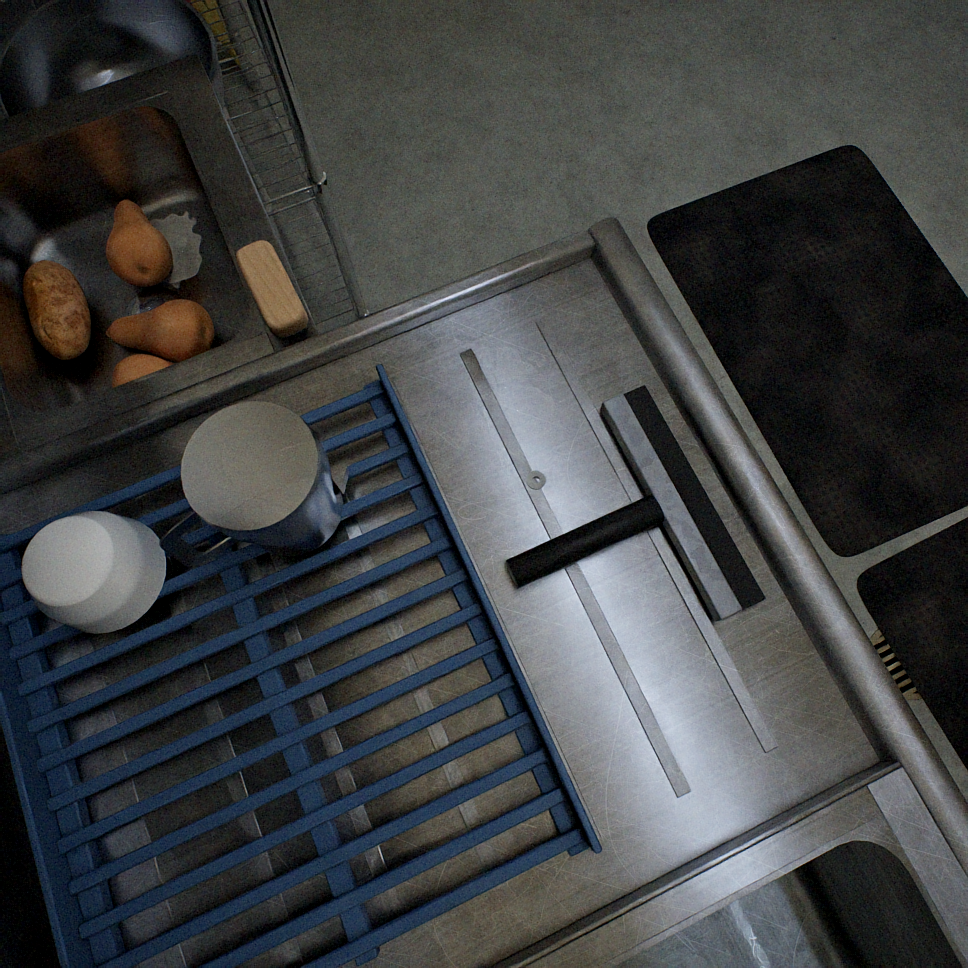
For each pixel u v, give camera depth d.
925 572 1.457
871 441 1.540
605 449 0.611
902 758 0.525
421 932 0.507
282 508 0.461
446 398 0.626
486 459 0.610
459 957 0.502
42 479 0.605
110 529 0.518
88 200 0.824
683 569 0.582
